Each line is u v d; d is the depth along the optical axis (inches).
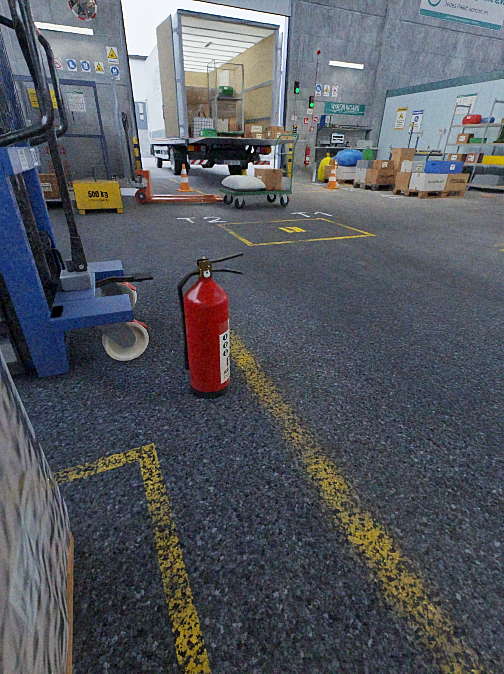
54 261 64.22
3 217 39.89
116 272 66.14
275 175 203.00
